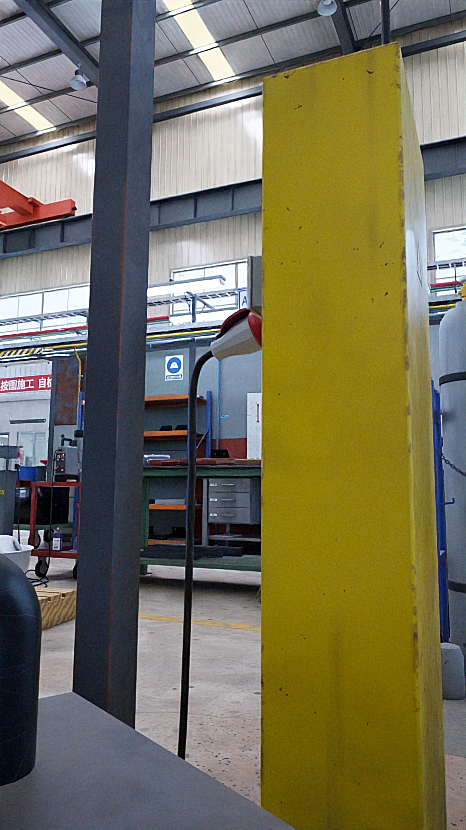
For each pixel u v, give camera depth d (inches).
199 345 281.53
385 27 39.39
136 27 30.70
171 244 758.00
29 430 592.89
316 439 31.10
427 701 30.70
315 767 29.05
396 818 27.39
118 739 7.34
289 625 30.42
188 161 763.86
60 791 6.06
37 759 6.77
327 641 29.59
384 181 31.43
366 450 30.02
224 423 271.62
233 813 5.67
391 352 30.16
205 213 717.78
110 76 30.39
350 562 29.64
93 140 829.19
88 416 28.27
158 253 763.98
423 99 653.74
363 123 32.29
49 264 832.67
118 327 28.24
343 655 29.21
